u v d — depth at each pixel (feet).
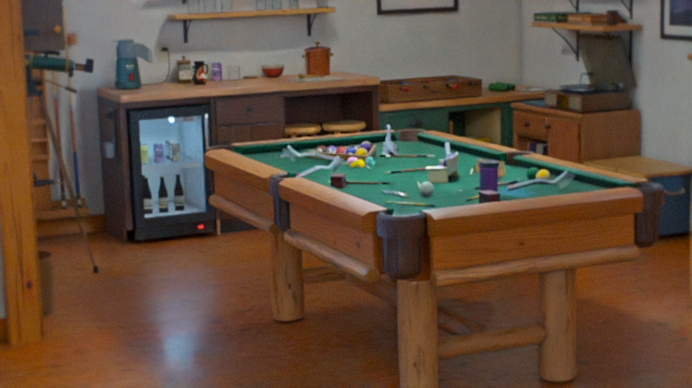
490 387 17.915
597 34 28.588
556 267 16.421
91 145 28.763
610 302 21.993
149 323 21.584
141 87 28.395
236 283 24.050
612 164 27.274
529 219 16.123
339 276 21.674
